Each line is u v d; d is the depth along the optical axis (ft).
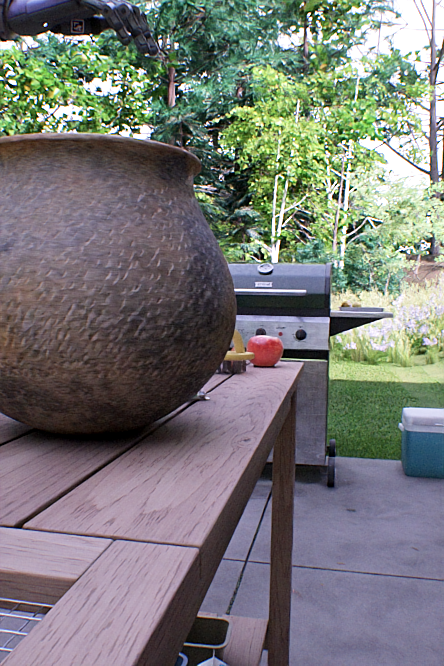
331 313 9.678
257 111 68.702
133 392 1.645
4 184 1.686
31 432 1.957
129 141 1.649
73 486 1.410
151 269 1.595
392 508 8.867
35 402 1.628
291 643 5.316
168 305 1.608
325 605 6.000
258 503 8.997
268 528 8.018
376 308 9.664
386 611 5.894
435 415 10.462
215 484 1.424
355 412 16.611
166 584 0.920
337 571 6.767
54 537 1.090
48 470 1.507
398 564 6.967
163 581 0.930
